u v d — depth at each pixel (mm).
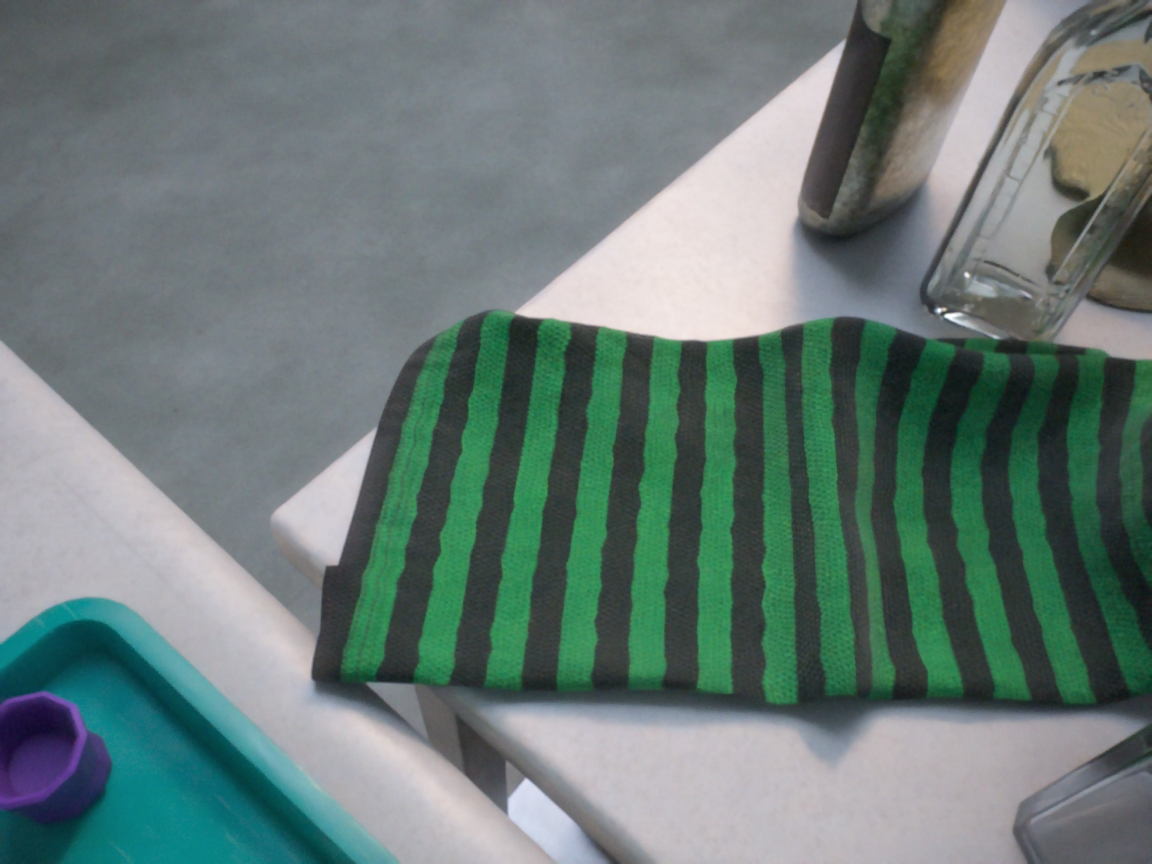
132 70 1855
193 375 1491
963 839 329
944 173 503
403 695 1245
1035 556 382
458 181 1739
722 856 323
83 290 1568
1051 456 405
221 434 1437
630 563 373
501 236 1673
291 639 358
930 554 378
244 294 1579
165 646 329
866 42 385
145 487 392
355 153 1764
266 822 318
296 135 1782
